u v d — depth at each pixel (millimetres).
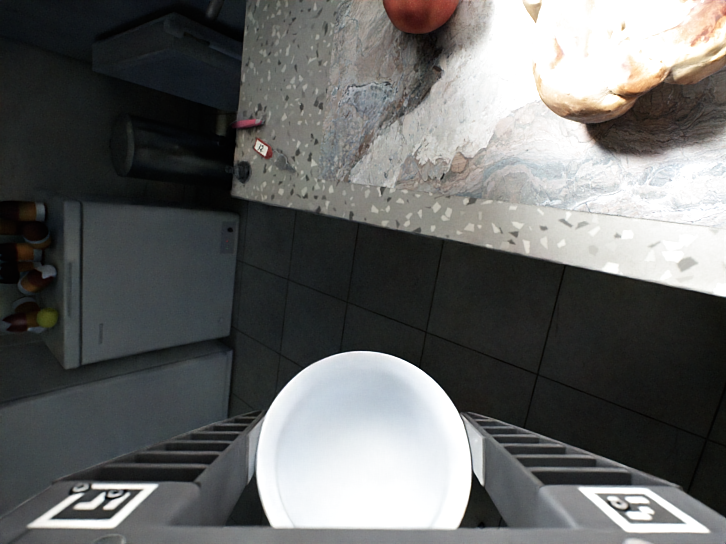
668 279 311
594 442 1149
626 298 1078
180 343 2086
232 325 2368
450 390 1443
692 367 997
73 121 1983
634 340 1072
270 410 162
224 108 1942
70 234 1592
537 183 369
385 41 470
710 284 296
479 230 409
